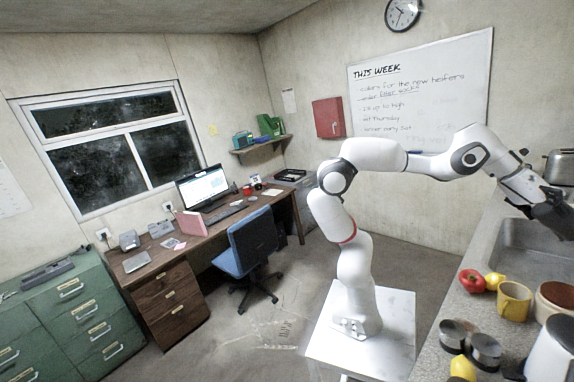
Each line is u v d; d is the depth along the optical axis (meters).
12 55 1.660
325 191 0.756
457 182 2.052
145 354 1.965
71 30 1.804
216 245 2.908
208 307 2.299
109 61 2.020
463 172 0.732
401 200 2.474
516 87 1.591
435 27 1.758
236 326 2.042
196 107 2.557
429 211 2.317
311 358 0.934
